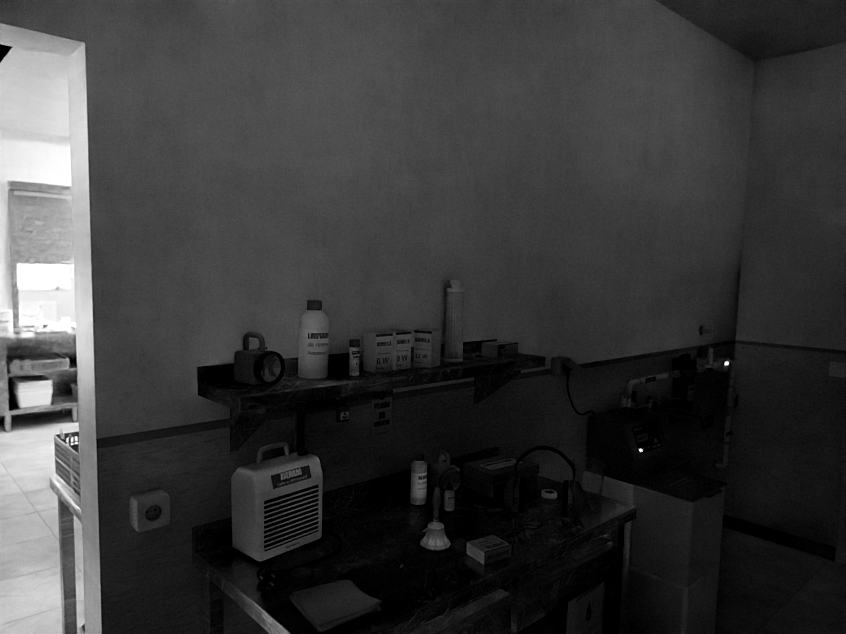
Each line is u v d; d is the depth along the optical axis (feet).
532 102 7.946
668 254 10.703
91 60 4.562
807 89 11.781
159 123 4.918
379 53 6.284
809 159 11.812
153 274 4.984
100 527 4.874
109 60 4.642
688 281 11.294
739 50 11.822
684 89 10.595
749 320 12.740
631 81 9.462
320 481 5.501
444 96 6.924
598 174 9.077
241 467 5.198
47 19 4.358
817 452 11.948
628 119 9.495
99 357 4.767
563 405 8.972
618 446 8.706
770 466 12.578
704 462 12.426
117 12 4.651
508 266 7.899
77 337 5.058
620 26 9.139
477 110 7.291
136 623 5.125
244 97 5.370
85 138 4.625
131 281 4.876
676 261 10.920
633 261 9.943
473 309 7.530
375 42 6.240
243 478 5.138
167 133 4.965
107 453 4.863
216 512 5.517
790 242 12.117
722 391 12.729
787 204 12.124
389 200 6.527
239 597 4.730
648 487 8.397
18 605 9.704
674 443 11.461
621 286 9.763
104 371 4.799
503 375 7.285
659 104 10.078
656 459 8.994
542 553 5.492
